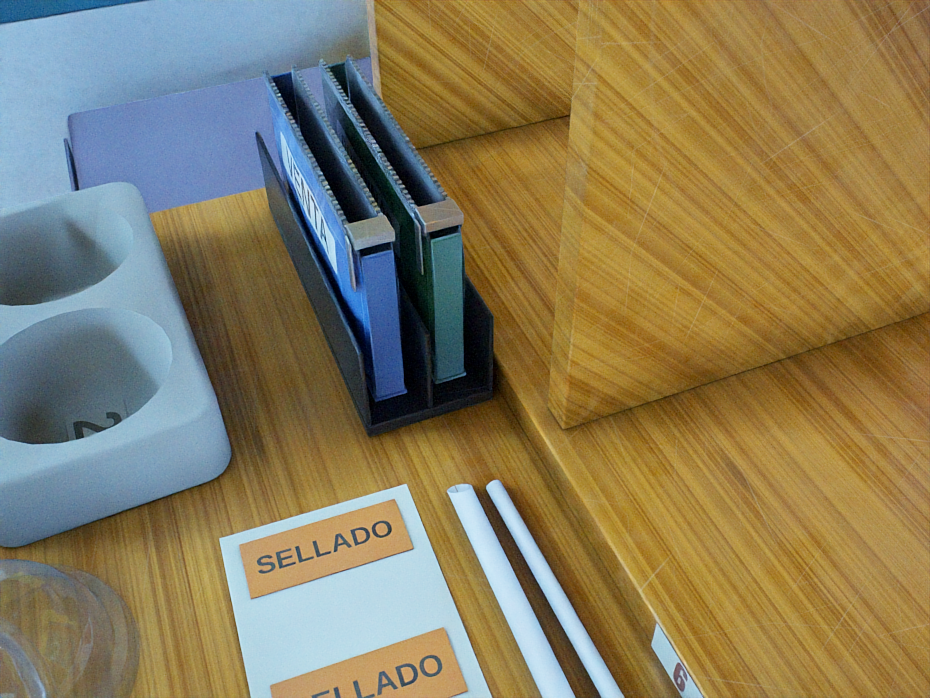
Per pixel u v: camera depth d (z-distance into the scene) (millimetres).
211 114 1000
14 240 538
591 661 368
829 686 346
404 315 463
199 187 896
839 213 413
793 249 417
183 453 424
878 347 480
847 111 371
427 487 442
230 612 394
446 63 594
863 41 350
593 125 327
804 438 436
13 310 473
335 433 468
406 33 570
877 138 389
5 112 1063
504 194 588
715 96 339
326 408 481
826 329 471
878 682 347
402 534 421
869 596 374
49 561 414
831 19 336
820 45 342
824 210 407
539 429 443
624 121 330
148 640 385
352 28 1157
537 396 458
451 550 416
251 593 399
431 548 416
